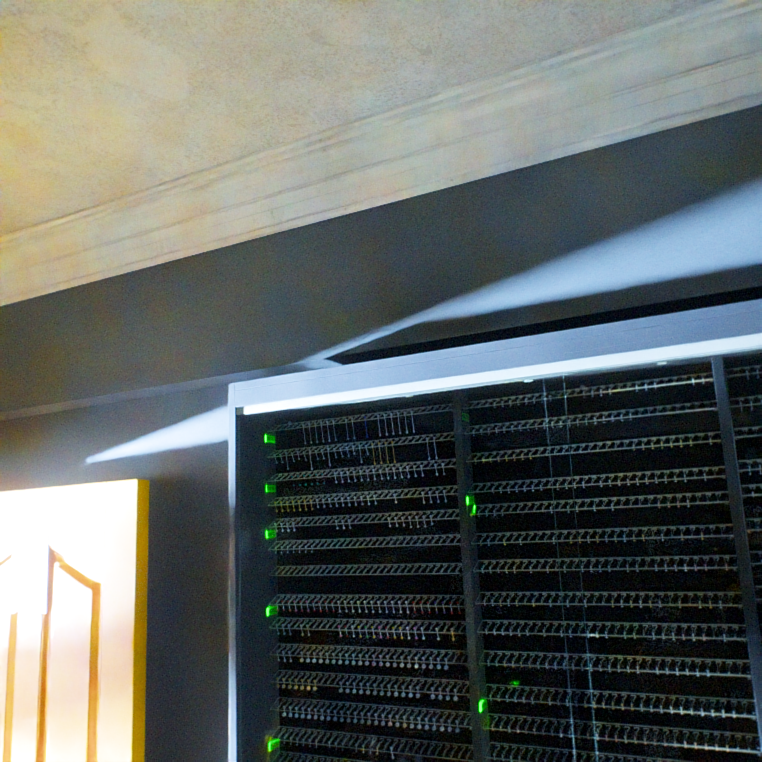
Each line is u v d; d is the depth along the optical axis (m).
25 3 1.211
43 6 1.220
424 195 1.632
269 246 1.816
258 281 1.815
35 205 1.933
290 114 1.563
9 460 2.296
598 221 1.441
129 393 1.999
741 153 1.336
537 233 1.496
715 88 1.347
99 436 2.128
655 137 1.413
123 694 1.774
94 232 2.030
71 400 2.065
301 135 1.647
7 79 1.406
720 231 1.333
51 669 1.920
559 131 1.476
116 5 1.224
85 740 1.820
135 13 1.245
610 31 1.340
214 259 1.894
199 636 1.857
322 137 1.644
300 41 1.332
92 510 1.923
